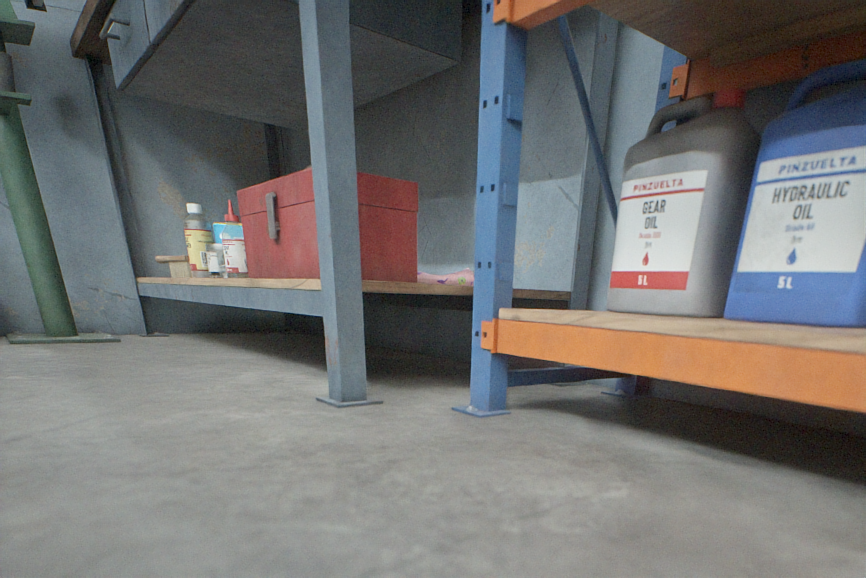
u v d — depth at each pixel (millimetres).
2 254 1819
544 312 788
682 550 461
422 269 1699
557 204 1259
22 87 1705
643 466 688
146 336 2045
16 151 1590
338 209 834
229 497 533
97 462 620
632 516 528
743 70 863
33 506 494
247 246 1225
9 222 1802
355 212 851
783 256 709
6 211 1788
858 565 448
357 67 1296
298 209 1000
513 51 727
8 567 389
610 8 763
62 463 612
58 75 1745
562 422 906
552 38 1160
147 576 385
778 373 569
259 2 1015
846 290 672
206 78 1403
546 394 1157
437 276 1263
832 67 665
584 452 737
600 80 1040
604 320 714
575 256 1167
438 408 972
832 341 524
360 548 439
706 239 791
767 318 744
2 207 1779
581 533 485
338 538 455
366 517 499
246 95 1517
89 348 1644
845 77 658
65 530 450
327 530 469
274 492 550
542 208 1294
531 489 588
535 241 1336
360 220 983
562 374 1031
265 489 557
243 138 2113
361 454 686
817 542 489
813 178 662
